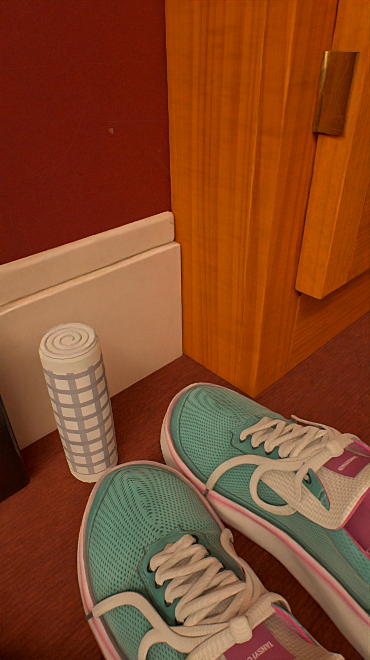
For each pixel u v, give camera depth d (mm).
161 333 456
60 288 349
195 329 464
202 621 196
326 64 291
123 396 445
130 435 402
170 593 218
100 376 308
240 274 379
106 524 277
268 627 194
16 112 286
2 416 309
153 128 364
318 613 277
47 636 269
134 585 240
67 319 363
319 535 260
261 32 276
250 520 310
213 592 205
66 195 335
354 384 455
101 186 353
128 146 355
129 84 333
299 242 371
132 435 402
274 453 290
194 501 297
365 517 299
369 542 286
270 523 300
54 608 282
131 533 268
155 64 341
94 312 380
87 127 324
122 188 368
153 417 420
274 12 265
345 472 252
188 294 448
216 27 299
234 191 346
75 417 312
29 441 391
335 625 269
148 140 366
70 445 333
